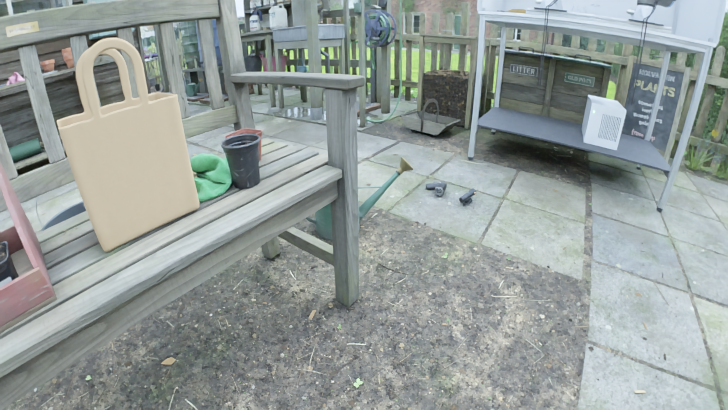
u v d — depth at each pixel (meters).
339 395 0.700
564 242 1.181
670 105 1.685
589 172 1.825
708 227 1.168
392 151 2.156
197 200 0.590
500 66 2.271
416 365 0.768
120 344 0.793
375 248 1.224
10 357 0.267
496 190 1.617
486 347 0.793
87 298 0.372
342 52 3.140
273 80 0.785
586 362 0.696
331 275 1.096
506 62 2.348
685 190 1.553
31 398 0.583
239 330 0.876
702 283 0.852
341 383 0.730
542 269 1.055
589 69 1.950
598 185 1.642
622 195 1.521
